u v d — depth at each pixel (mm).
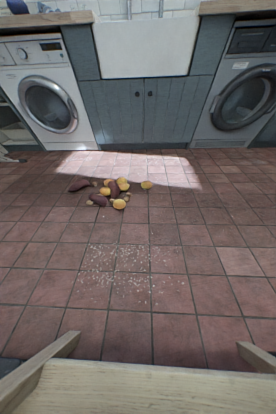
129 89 950
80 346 406
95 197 781
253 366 368
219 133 1236
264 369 306
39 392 241
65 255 614
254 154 1268
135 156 1326
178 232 684
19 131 1333
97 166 1208
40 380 251
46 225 743
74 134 1294
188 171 1092
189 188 935
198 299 480
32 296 503
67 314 461
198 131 1227
